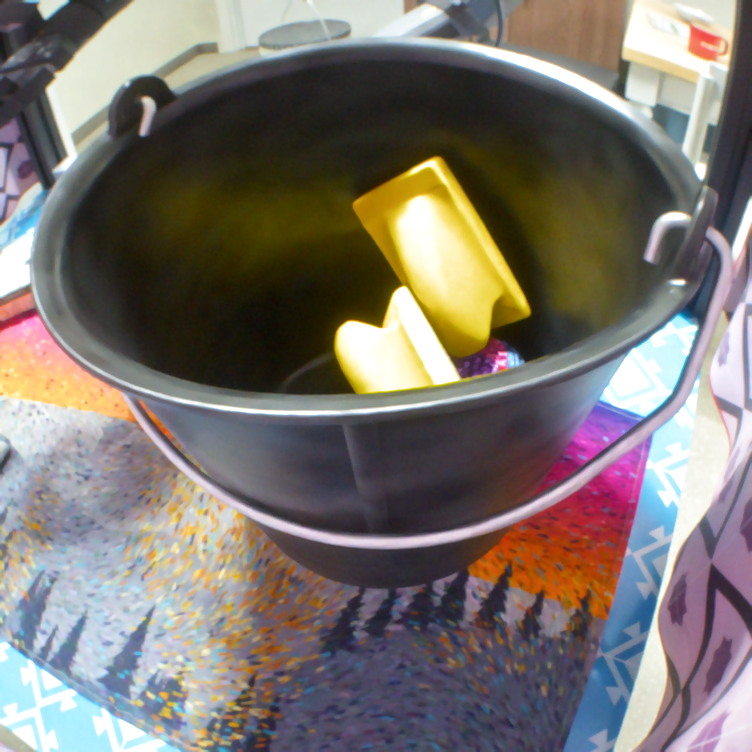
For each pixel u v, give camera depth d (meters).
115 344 0.274
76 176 0.261
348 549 0.353
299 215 0.414
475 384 0.187
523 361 0.436
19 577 0.456
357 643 0.428
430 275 0.386
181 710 0.411
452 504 0.298
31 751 1.116
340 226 0.432
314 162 0.384
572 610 0.431
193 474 0.325
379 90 0.343
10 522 0.478
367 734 0.402
